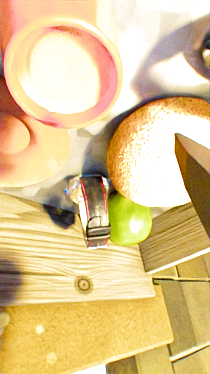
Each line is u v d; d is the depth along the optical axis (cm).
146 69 18.1
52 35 10.8
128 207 29.5
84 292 31.0
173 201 23.7
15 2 10.1
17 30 9.5
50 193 30.2
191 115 18.5
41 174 24.1
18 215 28.6
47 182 28.1
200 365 51.1
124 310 36.9
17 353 23.5
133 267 40.8
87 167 27.1
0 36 11.1
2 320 23.8
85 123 14.2
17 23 9.6
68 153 22.0
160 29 15.7
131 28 15.3
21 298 24.7
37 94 13.1
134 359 38.8
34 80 12.5
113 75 12.6
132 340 35.5
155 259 41.5
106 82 13.2
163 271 56.0
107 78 13.0
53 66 12.1
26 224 28.9
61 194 30.9
